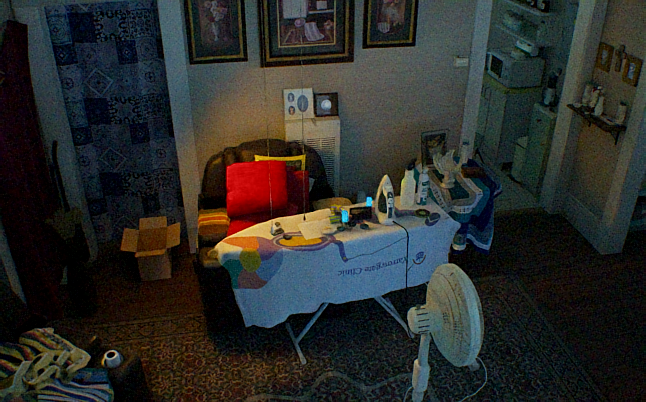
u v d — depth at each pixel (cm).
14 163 338.5
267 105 426.4
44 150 411.1
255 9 390.7
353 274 341.9
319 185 414.4
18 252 325.9
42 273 350.0
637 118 410.9
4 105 332.3
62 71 407.8
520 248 477.4
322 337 388.7
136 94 425.8
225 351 377.8
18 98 355.0
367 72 427.4
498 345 379.7
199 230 380.5
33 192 368.1
